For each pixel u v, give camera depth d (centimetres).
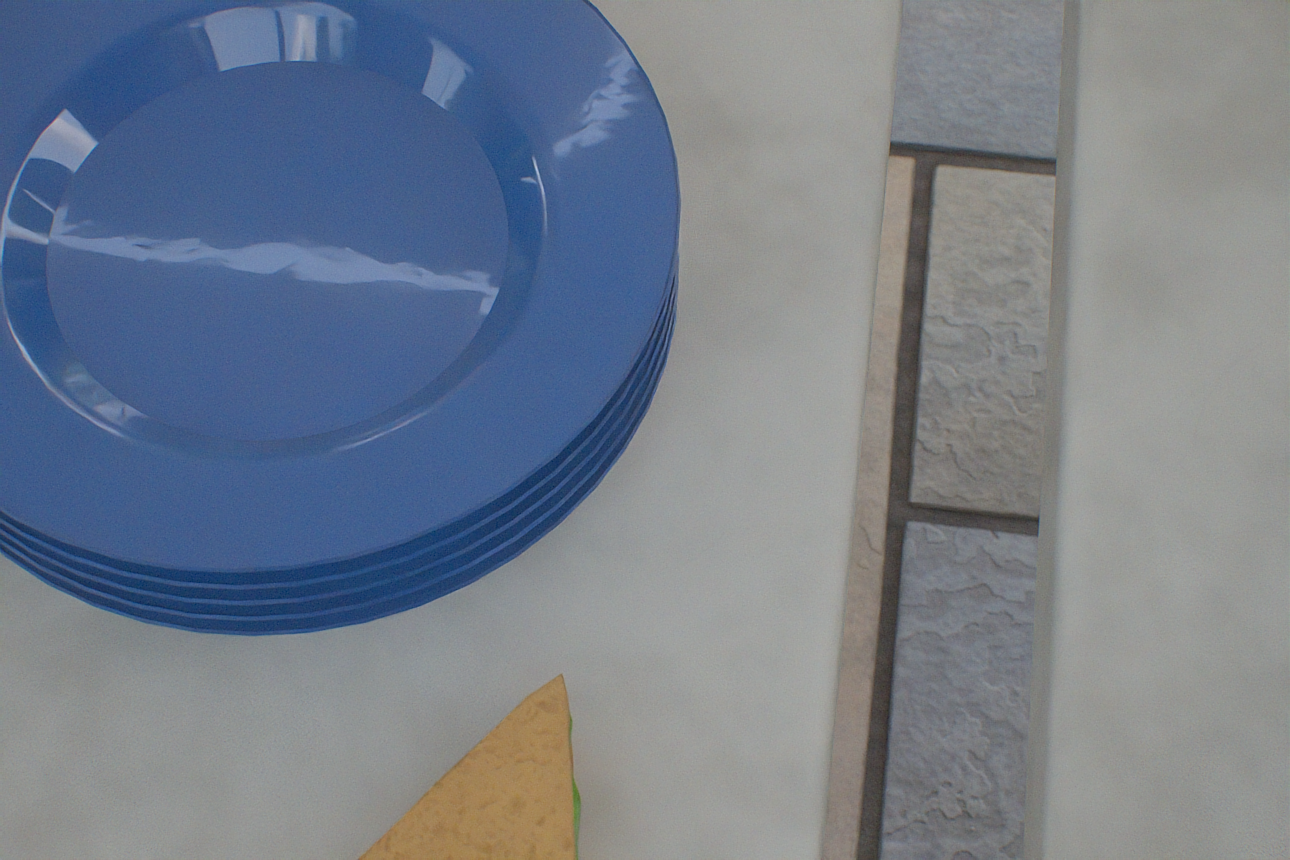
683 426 57.6
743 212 60.9
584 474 53.6
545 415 51.7
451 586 53.1
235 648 54.6
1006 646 136.7
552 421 51.6
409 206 56.5
